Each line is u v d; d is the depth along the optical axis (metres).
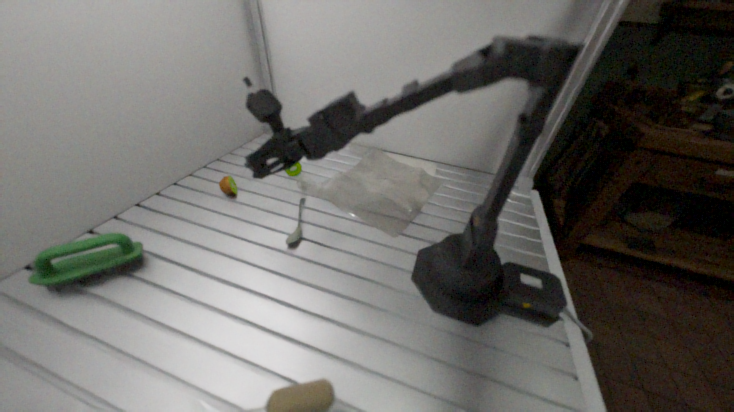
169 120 0.709
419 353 0.448
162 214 0.678
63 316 0.447
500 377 0.422
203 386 0.383
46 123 0.495
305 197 0.759
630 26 1.397
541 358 0.450
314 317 0.490
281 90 1.023
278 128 0.471
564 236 1.590
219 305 0.483
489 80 0.284
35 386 0.369
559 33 0.671
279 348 0.432
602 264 1.697
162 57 0.654
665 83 1.483
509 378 0.421
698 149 1.099
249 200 0.730
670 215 1.571
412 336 0.463
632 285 1.577
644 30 1.389
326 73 0.926
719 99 1.264
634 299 1.497
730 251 1.586
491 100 0.811
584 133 1.524
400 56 0.819
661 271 1.685
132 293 0.489
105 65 0.555
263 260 0.571
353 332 0.463
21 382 0.372
